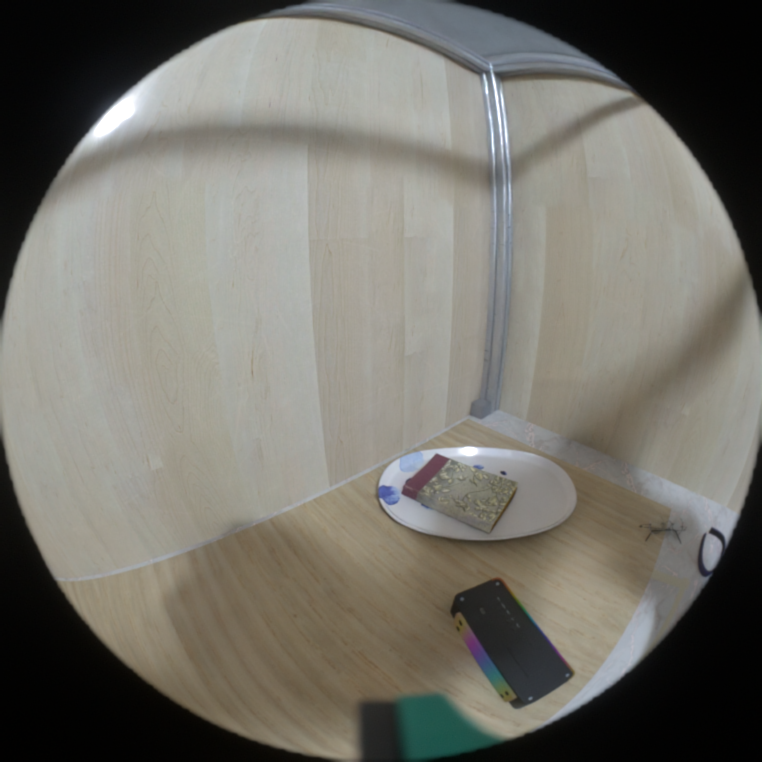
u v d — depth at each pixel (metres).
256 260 0.395
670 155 0.292
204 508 0.436
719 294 0.332
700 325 0.395
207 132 0.284
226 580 0.379
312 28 0.267
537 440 0.713
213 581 0.372
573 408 0.685
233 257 0.374
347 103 0.384
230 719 0.147
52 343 0.234
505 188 0.626
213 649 0.263
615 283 0.535
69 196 0.182
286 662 0.270
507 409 0.835
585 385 0.649
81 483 0.290
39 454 0.230
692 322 0.411
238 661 0.256
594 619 0.280
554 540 0.437
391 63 0.390
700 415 0.424
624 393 0.575
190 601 0.328
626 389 0.570
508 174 0.623
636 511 0.450
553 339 0.687
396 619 0.341
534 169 0.583
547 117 0.493
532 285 0.691
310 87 0.337
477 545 0.452
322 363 0.511
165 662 0.207
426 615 0.345
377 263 0.522
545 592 0.350
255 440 0.470
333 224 0.450
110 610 0.244
